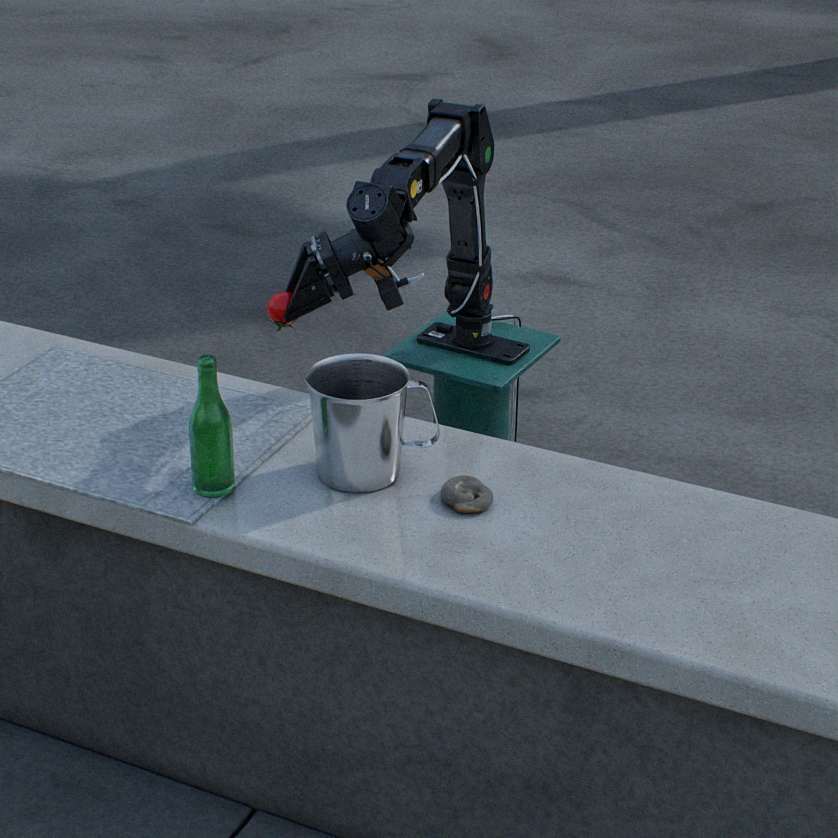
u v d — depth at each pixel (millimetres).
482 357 2781
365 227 2277
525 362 2772
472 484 2355
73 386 2658
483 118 2530
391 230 2301
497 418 2837
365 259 2324
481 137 2538
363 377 2430
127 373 2701
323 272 2348
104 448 2478
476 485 2351
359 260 2338
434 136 2453
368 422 2311
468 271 2699
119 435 2514
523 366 2758
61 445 2485
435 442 2402
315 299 2353
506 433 2881
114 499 2346
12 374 2695
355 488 2369
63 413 2576
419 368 2762
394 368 2399
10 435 2511
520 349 2793
